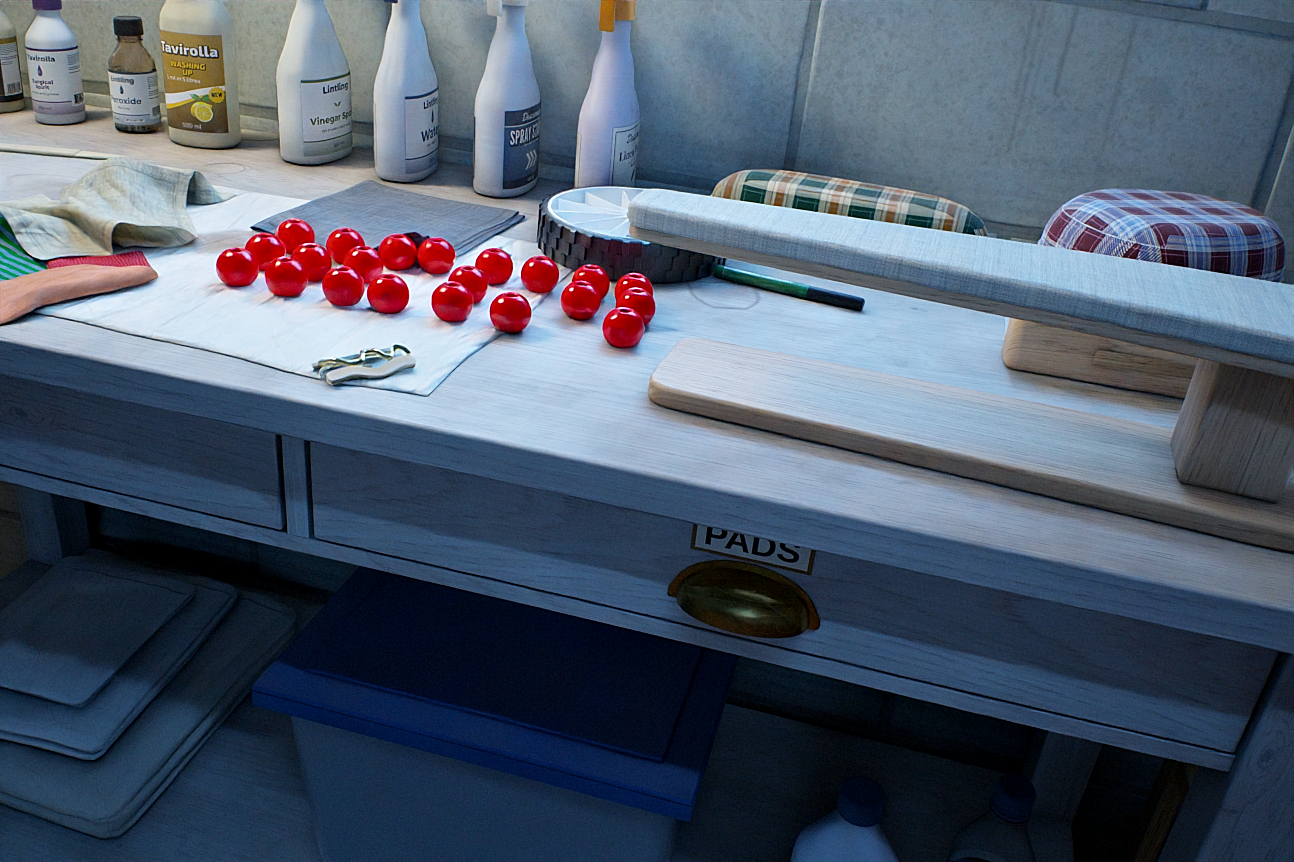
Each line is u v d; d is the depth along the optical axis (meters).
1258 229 0.943
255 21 1.270
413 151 1.171
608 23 1.056
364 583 1.201
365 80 1.266
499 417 0.732
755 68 1.150
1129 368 0.850
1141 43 1.048
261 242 0.912
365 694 1.051
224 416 0.750
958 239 0.726
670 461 0.699
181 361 0.764
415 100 1.149
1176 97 1.060
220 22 1.179
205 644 1.390
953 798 1.349
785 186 1.081
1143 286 0.673
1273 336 0.623
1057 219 0.983
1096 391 0.855
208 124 1.219
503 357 0.817
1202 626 0.632
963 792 1.359
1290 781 0.699
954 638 0.729
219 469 0.830
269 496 0.829
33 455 0.873
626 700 1.067
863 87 1.130
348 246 0.942
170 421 0.822
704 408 0.754
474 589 0.818
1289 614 0.615
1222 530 0.672
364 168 1.222
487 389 0.767
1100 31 1.053
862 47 1.114
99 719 1.224
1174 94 1.059
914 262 0.683
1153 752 0.728
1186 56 1.043
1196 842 0.751
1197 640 0.685
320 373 0.755
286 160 1.212
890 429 0.730
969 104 1.111
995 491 0.702
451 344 0.825
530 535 0.782
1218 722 0.705
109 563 1.472
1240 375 0.659
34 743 1.204
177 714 1.283
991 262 0.689
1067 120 1.094
